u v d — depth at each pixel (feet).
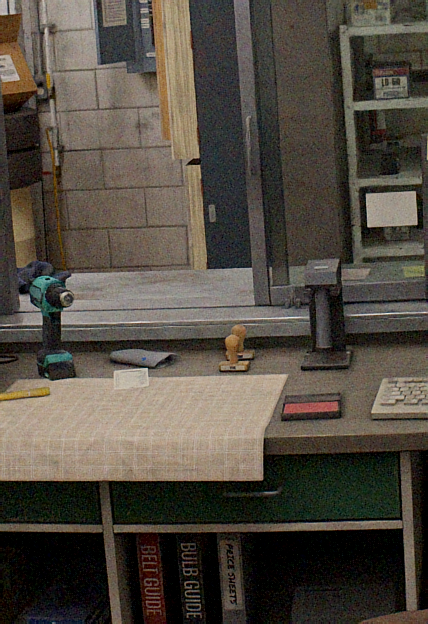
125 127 26.233
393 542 11.236
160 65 22.998
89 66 26.253
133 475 9.255
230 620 9.668
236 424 9.487
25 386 10.642
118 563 9.545
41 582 11.100
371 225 11.464
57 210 25.502
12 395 10.303
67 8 26.249
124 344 11.513
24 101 24.310
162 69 22.989
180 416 9.736
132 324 11.391
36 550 11.638
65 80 26.327
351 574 10.907
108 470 9.277
